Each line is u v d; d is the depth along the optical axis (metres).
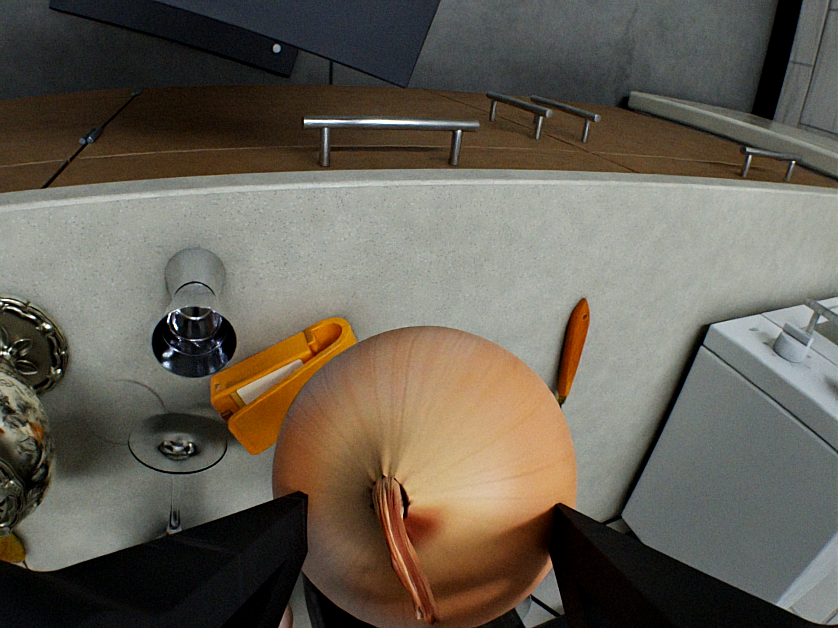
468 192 0.376
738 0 1.400
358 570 0.094
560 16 1.239
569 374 0.499
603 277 0.474
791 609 0.676
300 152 0.478
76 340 0.318
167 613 0.052
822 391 0.454
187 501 0.425
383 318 0.404
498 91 1.290
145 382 0.354
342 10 0.307
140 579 0.058
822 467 0.430
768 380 0.492
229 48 1.002
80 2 0.840
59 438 0.347
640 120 1.097
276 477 0.112
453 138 0.471
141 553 0.065
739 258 0.549
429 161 0.487
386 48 0.330
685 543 0.611
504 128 0.717
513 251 0.419
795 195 0.537
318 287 0.369
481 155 0.535
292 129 0.577
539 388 0.114
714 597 0.060
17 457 0.211
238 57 1.019
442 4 1.125
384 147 0.525
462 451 0.095
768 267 0.585
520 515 0.095
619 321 0.516
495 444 0.097
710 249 0.518
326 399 0.108
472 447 0.096
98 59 0.919
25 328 0.291
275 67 1.058
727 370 0.542
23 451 0.214
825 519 0.425
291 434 0.111
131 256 0.307
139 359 0.343
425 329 0.121
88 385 0.337
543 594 0.716
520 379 0.111
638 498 0.696
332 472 0.098
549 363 0.506
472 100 1.000
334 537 0.096
